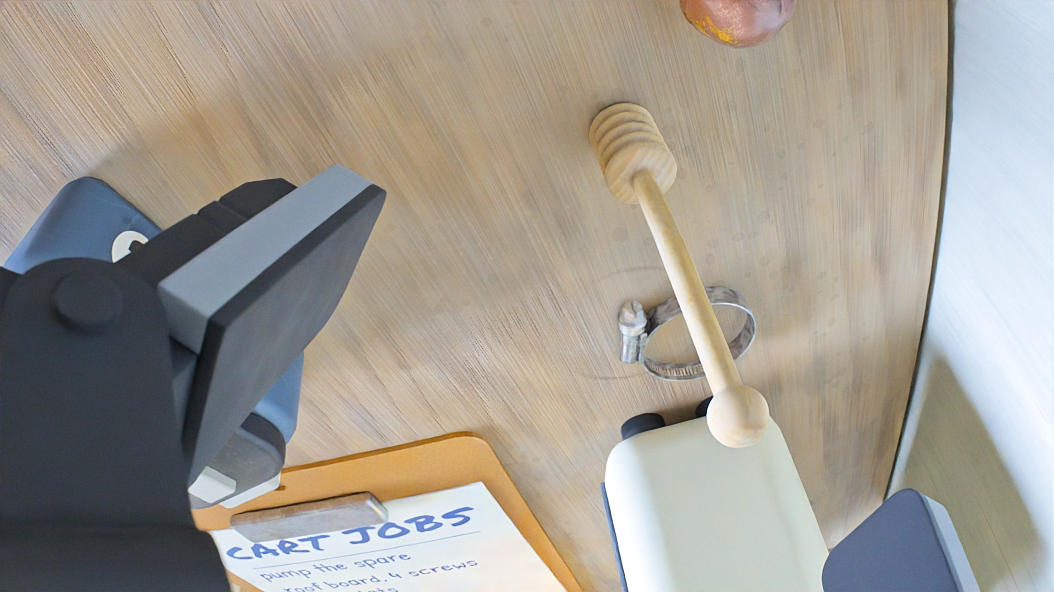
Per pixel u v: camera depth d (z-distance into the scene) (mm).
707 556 238
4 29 137
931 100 203
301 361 232
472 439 298
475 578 419
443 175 201
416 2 161
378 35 166
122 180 181
